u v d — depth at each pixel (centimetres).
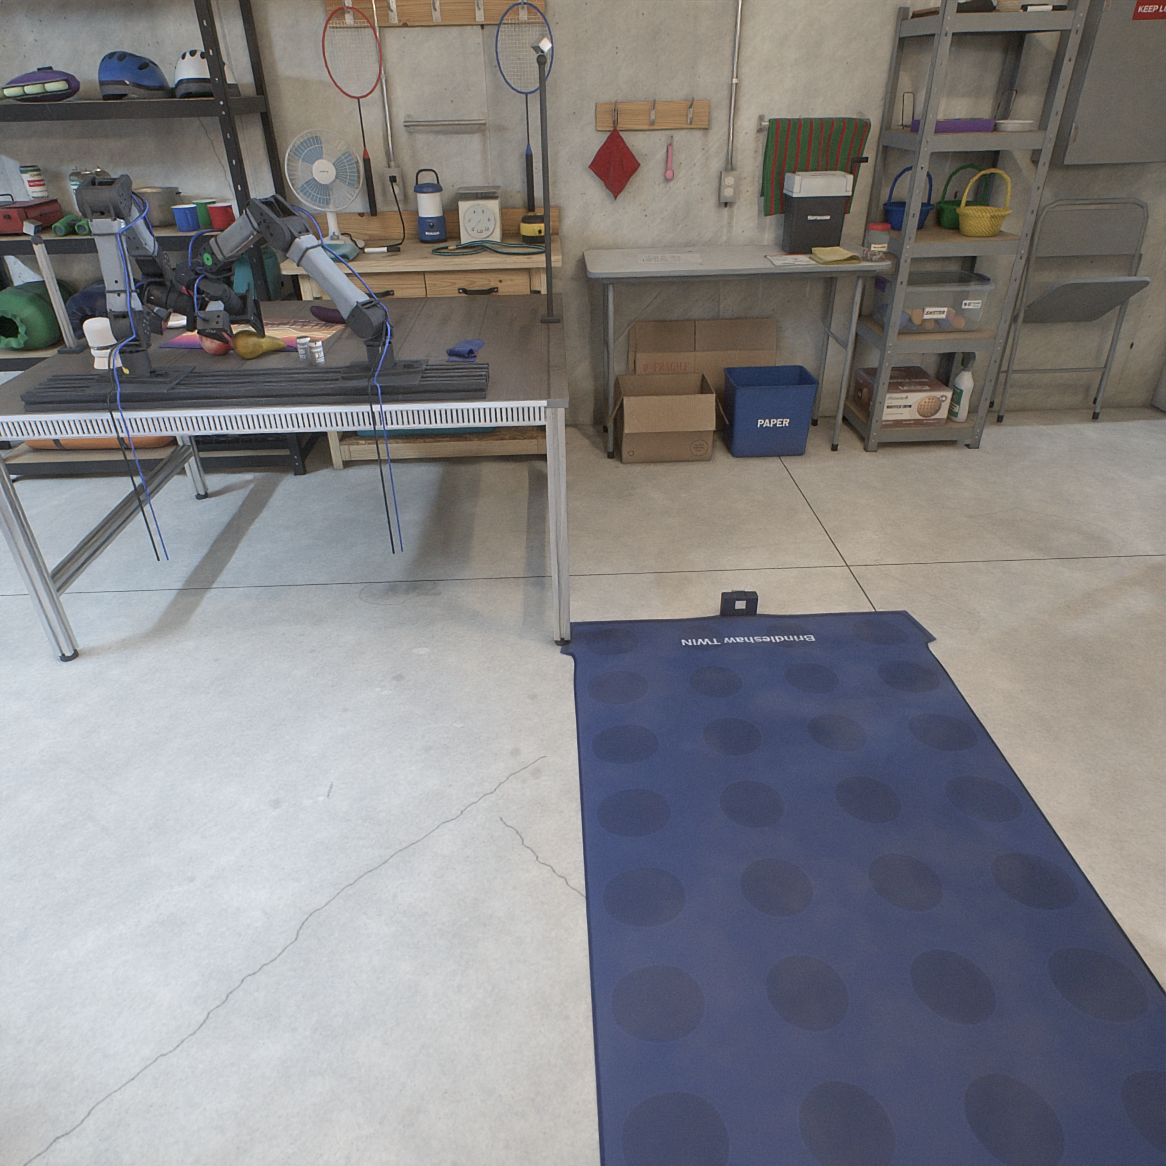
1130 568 255.1
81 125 305.3
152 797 181.6
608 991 140.2
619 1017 136.2
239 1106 126.3
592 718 199.9
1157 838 166.1
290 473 331.2
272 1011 139.1
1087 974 140.2
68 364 221.1
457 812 176.0
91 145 308.7
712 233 331.7
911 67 304.1
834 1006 135.2
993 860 160.4
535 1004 139.2
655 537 278.8
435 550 274.4
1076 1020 133.1
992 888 154.7
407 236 326.9
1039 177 285.8
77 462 323.8
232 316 210.2
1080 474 314.4
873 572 256.4
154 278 205.7
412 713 203.9
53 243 282.5
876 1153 116.9
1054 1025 132.3
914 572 255.8
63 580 221.8
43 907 157.8
